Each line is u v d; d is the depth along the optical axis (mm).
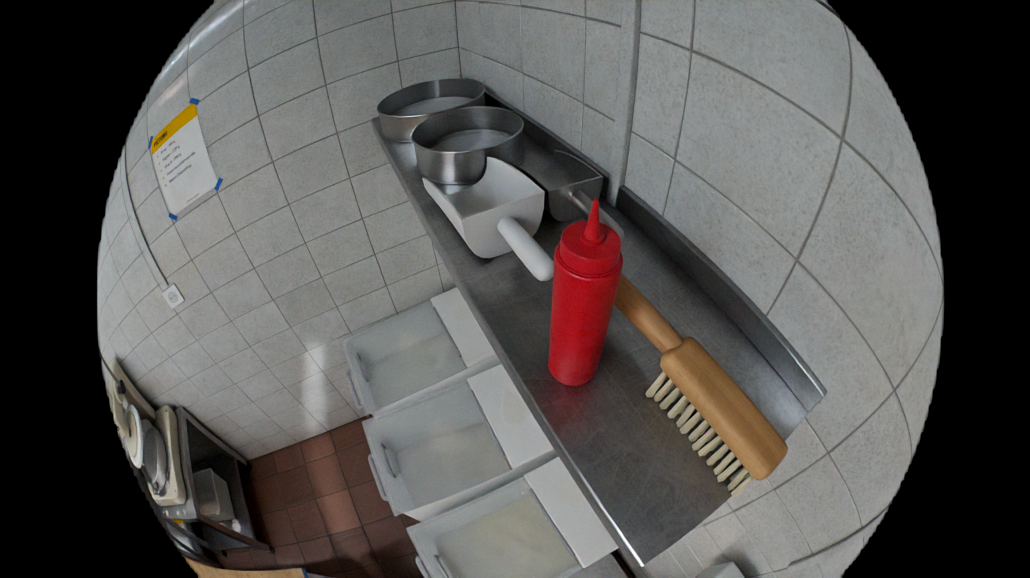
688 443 348
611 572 1245
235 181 816
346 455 1695
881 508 175
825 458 330
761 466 259
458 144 749
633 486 325
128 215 555
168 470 798
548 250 532
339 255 1186
